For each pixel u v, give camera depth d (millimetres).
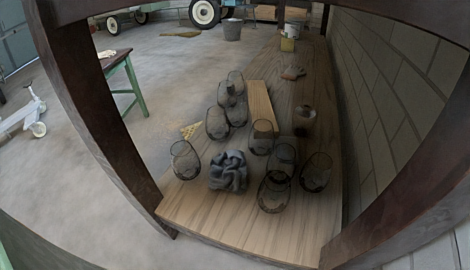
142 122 1107
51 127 1082
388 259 193
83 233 559
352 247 235
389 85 449
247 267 527
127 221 632
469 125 82
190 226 435
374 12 70
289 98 876
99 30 4749
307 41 1669
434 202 106
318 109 810
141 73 1688
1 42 2290
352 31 937
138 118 1139
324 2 78
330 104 841
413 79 323
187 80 1515
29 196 629
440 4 51
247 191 516
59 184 720
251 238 413
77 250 500
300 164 584
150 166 851
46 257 99
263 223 442
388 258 191
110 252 525
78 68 209
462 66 168
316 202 479
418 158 147
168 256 546
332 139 665
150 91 1401
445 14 52
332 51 1650
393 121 402
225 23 2205
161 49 2249
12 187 641
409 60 342
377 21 555
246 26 3135
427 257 164
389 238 157
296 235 413
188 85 1448
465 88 89
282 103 844
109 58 776
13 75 2674
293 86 966
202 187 526
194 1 2667
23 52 3018
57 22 146
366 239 205
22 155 843
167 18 4205
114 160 312
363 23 730
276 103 844
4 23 2192
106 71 743
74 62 200
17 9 2403
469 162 77
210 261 542
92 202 675
